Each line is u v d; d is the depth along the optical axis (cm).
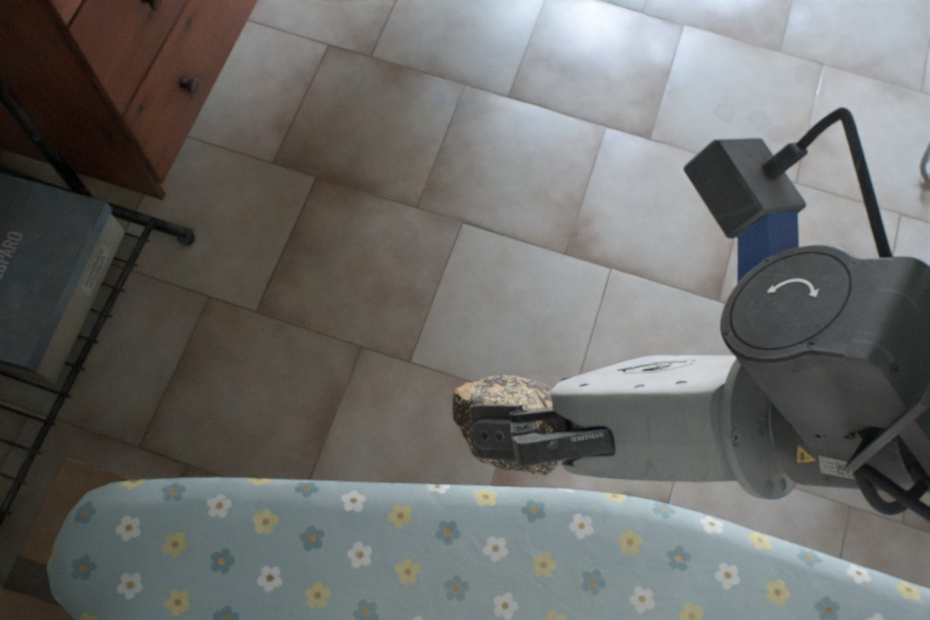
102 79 147.3
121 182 185.4
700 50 204.6
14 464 167.1
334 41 202.9
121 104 155.5
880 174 194.2
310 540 77.9
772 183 40.6
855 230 189.1
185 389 173.0
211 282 181.2
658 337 179.3
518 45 203.9
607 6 208.5
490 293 181.9
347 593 76.4
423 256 184.4
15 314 157.0
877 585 78.0
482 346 177.7
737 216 39.7
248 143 192.9
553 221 188.1
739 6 209.4
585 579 77.3
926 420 32.2
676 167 193.5
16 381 172.8
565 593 76.9
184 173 189.9
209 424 170.7
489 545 78.1
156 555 77.1
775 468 41.9
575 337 178.9
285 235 185.3
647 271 184.5
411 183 190.4
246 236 185.0
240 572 76.8
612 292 182.6
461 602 76.4
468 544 78.1
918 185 193.4
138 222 181.4
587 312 180.9
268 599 76.1
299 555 77.4
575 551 78.2
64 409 171.1
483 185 190.7
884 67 204.3
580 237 186.9
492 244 185.8
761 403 41.6
